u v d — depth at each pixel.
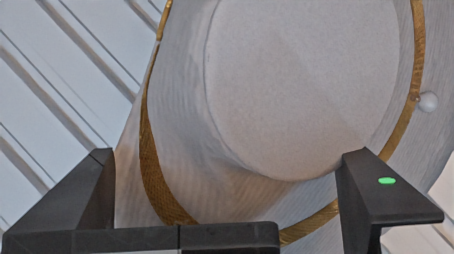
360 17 0.340
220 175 0.346
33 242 0.277
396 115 0.411
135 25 0.598
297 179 0.335
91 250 0.270
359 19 0.340
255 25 0.314
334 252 0.432
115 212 0.376
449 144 0.473
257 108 0.320
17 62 0.618
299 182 0.374
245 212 0.361
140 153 0.368
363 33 0.342
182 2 0.333
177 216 0.362
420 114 0.432
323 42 0.332
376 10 0.344
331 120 0.340
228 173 0.345
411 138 0.431
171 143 0.354
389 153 0.417
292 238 0.394
